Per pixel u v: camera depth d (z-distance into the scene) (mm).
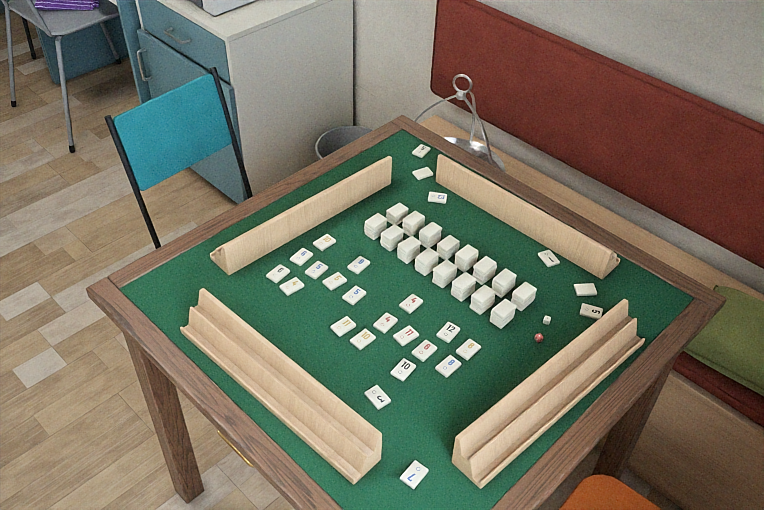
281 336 1337
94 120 3118
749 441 1655
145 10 2467
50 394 2134
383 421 1214
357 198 1600
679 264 1975
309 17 2375
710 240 1888
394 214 1542
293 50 2398
